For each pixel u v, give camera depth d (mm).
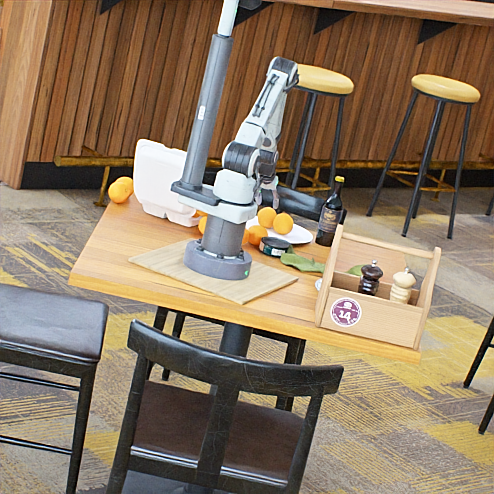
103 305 4118
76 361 3743
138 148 3960
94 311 4051
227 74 7220
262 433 3516
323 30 7535
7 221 6179
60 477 4087
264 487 3325
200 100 3587
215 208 3621
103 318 4025
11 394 4538
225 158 3604
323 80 6646
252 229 4004
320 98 7706
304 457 3294
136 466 3322
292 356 4357
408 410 5154
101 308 4089
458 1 8276
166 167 3915
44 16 6439
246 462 3345
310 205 4669
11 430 4299
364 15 7690
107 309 4107
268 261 3904
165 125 7078
